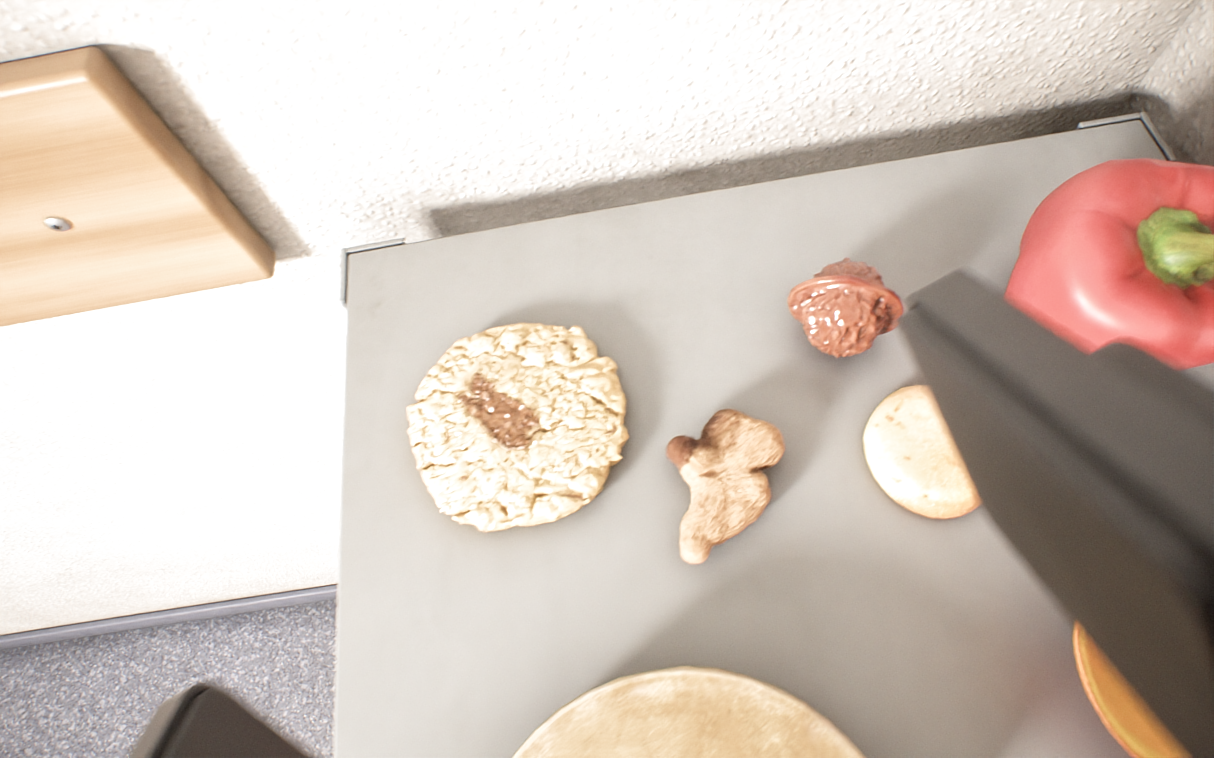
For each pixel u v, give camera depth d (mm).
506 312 326
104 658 1144
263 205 360
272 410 561
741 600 260
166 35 272
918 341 62
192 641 1142
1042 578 67
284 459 649
